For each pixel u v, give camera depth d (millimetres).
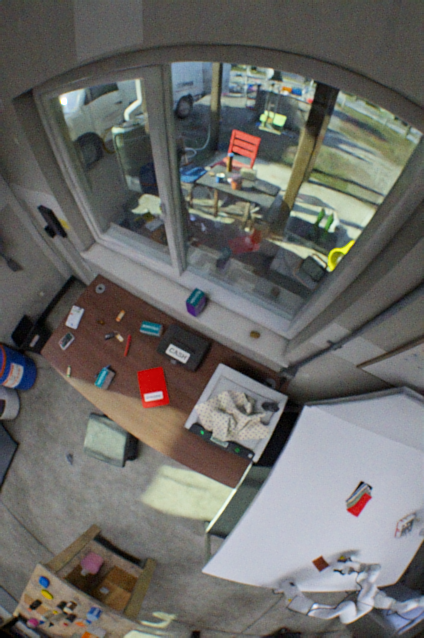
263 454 1410
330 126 5870
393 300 392
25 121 436
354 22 68
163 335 1277
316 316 763
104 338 1240
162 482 1431
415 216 288
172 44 197
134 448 1481
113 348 1217
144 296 1301
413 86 99
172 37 163
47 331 1959
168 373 1178
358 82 178
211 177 2320
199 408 894
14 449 1241
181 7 110
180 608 641
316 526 778
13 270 1373
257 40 144
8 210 1123
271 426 871
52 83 334
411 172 260
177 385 1150
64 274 2069
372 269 434
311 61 184
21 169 722
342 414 1015
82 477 1343
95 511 1192
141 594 515
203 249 1443
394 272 341
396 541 580
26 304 1691
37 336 1637
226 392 949
